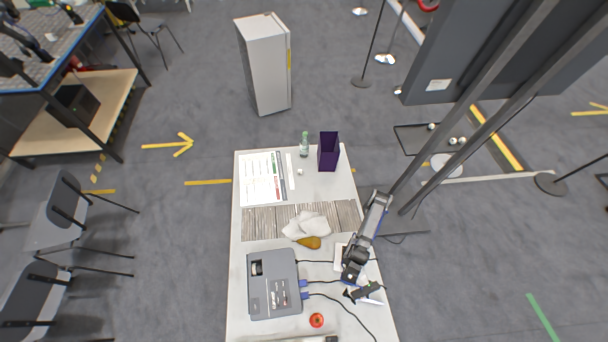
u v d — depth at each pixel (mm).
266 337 961
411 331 1585
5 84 1603
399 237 1936
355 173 2284
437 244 1902
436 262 1826
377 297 1037
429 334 1575
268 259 1032
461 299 1686
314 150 1493
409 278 1765
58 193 1317
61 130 2301
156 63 3330
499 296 1695
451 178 2243
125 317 1644
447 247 1888
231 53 3453
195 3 4384
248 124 2658
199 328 1605
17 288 1027
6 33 1454
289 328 977
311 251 1149
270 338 959
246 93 2955
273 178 1379
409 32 3738
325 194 1320
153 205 2115
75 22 2016
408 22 3820
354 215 1248
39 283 1137
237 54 3438
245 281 1077
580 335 1565
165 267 1824
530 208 2067
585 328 1586
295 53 3439
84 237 1960
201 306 1677
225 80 3103
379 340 952
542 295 1696
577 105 2782
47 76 1656
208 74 3178
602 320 1610
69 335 1590
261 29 2057
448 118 1010
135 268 1822
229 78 3126
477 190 2170
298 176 1387
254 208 1275
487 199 2119
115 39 3700
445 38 739
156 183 2242
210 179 2261
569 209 2059
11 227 2006
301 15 4086
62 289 1320
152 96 2939
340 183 1358
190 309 1667
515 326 1595
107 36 3752
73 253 1888
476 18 695
